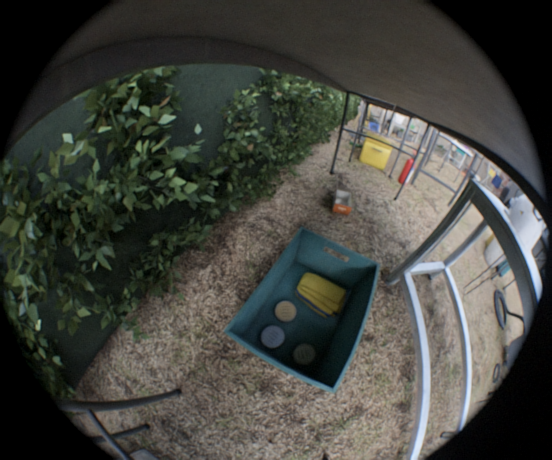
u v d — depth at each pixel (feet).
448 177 6.059
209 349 1.454
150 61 0.213
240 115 1.970
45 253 0.345
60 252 0.574
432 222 2.977
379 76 0.616
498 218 0.362
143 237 1.462
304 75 0.946
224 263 2.265
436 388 0.640
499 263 1.467
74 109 0.334
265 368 1.345
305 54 0.558
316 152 5.243
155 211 1.507
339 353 1.079
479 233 0.953
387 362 1.224
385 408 0.770
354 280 1.794
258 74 1.761
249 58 0.491
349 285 1.913
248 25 0.233
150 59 0.208
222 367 1.324
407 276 1.584
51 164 0.252
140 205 1.004
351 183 3.871
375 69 0.502
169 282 1.696
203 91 1.291
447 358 0.904
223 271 2.180
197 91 1.233
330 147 5.760
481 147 0.548
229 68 1.339
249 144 2.074
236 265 2.254
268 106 2.379
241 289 2.007
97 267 0.984
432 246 1.197
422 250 1.357
